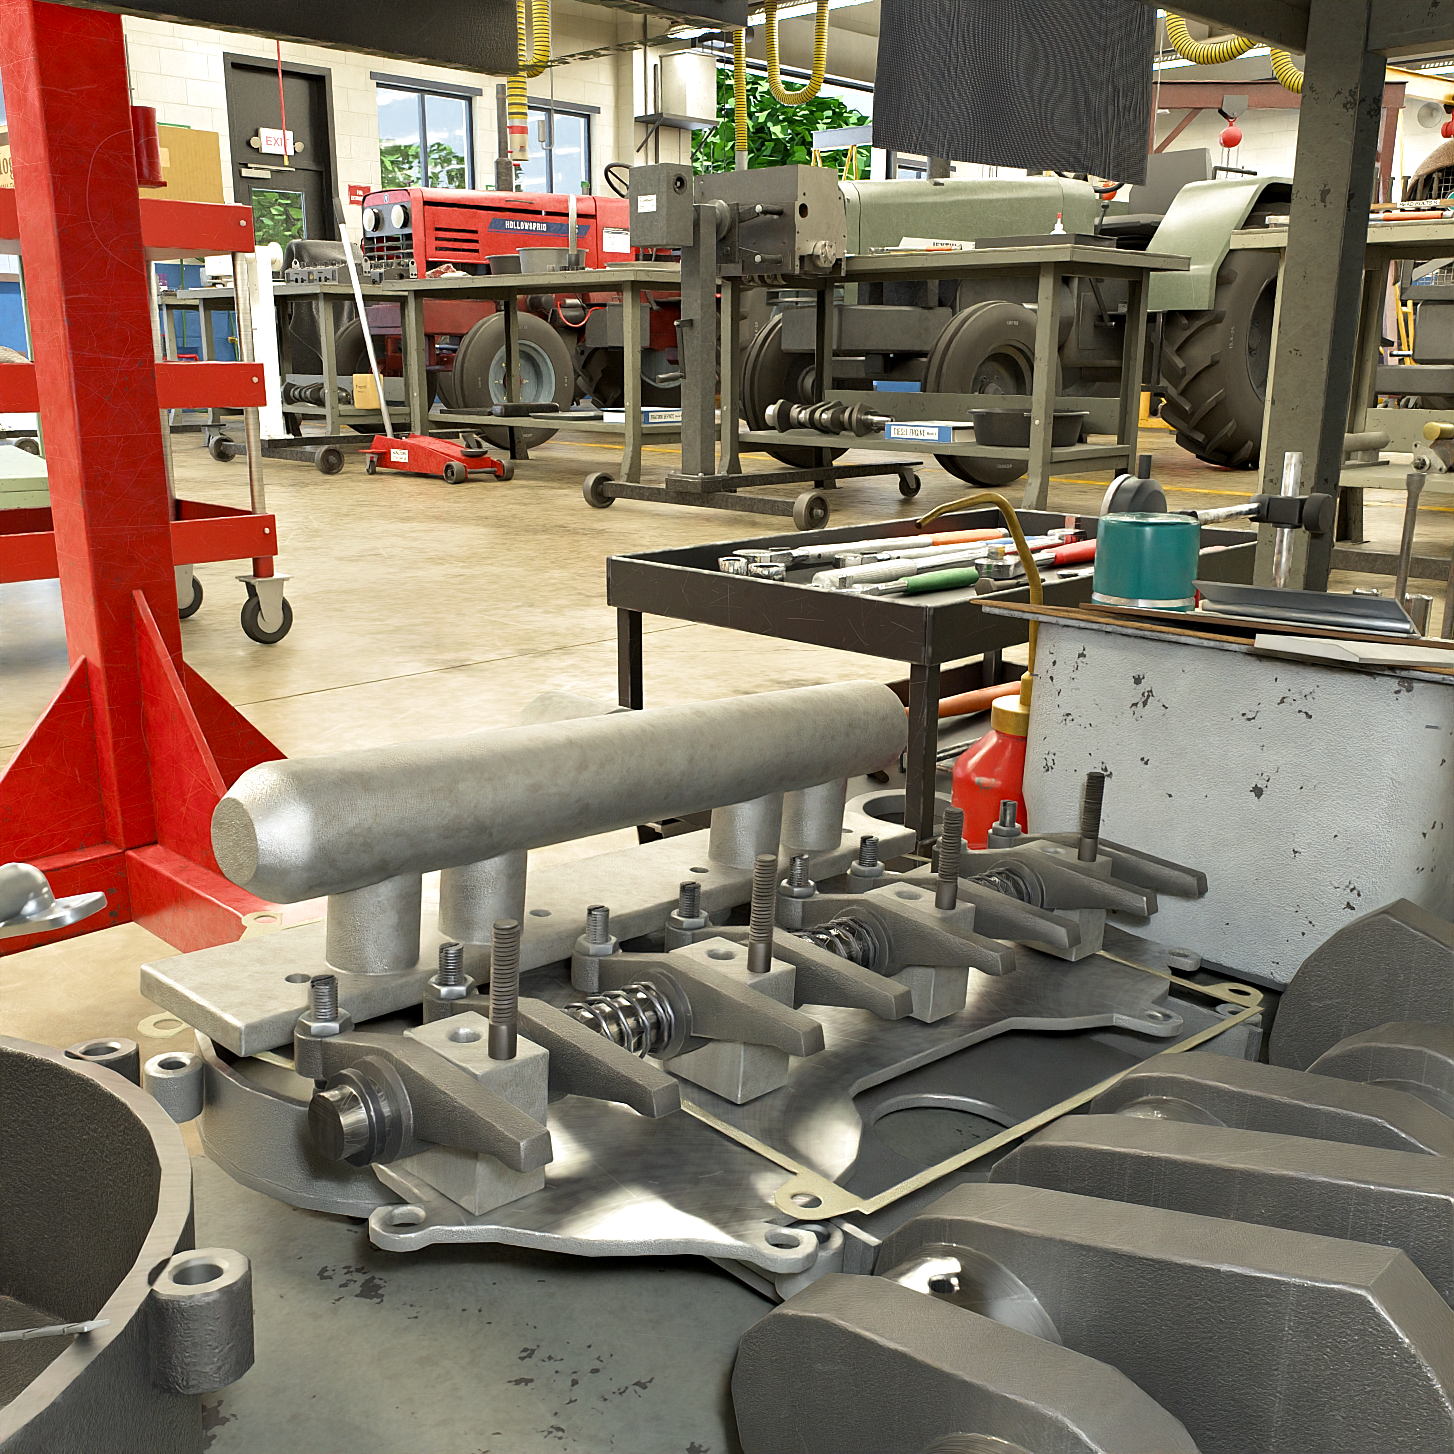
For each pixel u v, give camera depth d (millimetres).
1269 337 6987
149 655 1081
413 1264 493
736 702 645
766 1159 434
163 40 12066
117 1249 410
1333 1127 395
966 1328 309
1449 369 4762
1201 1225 328
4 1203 446
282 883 467
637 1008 445
